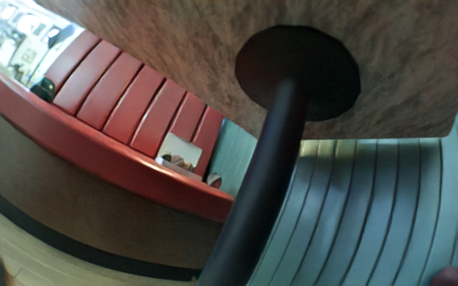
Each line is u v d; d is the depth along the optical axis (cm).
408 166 22.1
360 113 26.1
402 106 17.4
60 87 56.3
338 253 28.5
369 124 26.9
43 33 359.7
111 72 71.3
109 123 69.1
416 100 14.0
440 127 12.2
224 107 52.7
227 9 19.9
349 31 14.2
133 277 45.1
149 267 50.0
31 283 13.7
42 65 389.2
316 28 16.7
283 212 48.4
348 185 35.0
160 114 85.0
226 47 27.9
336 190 37.3
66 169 35.8
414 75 11.5
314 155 48.5
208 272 19.3
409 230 16.4
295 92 24.3
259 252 19.1
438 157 14.7
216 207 57.2
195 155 83.1
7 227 19.9
